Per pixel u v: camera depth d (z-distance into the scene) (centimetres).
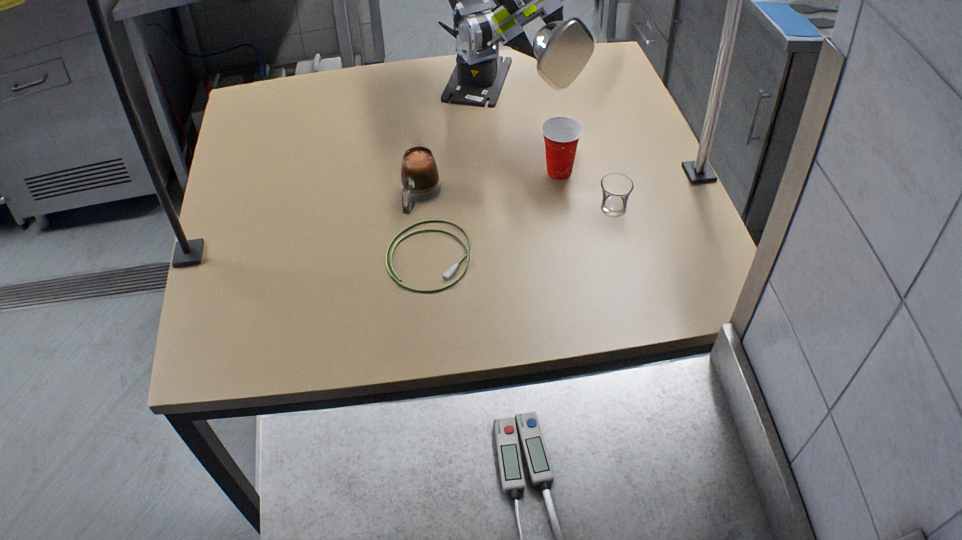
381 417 97.5
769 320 85.5
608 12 303.9
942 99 46.5
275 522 86.4
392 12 359.3
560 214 132.4
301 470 91.8
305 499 88.8
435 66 168.2
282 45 292.5
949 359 49.3
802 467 78.1
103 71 206.0
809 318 74.8
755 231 244.3
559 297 119.0
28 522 169.5
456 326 115.5
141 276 237.4
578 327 114.7
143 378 207.2
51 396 201.2
